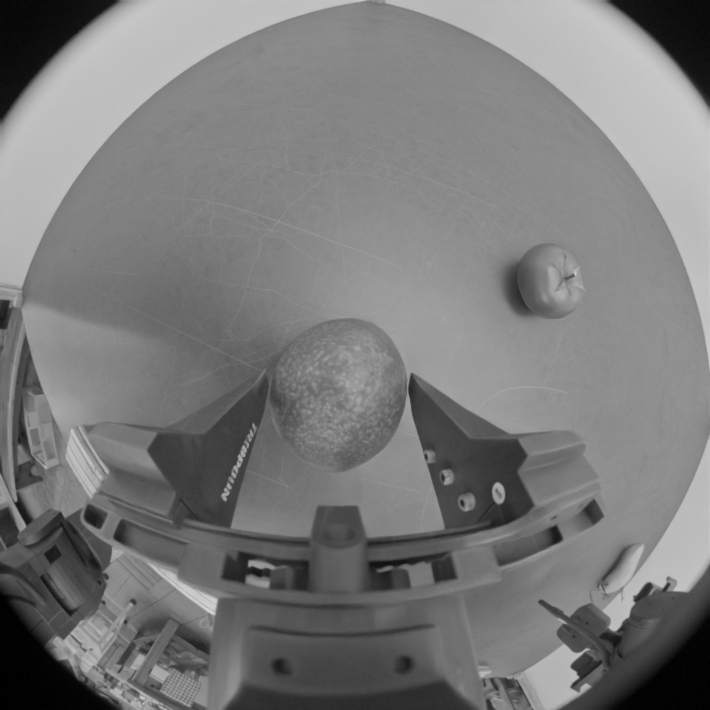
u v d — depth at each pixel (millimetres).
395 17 165
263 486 175
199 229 168
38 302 153
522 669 213
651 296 191
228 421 82
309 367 101
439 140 175
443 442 92
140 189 162
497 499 58
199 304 170
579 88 147
